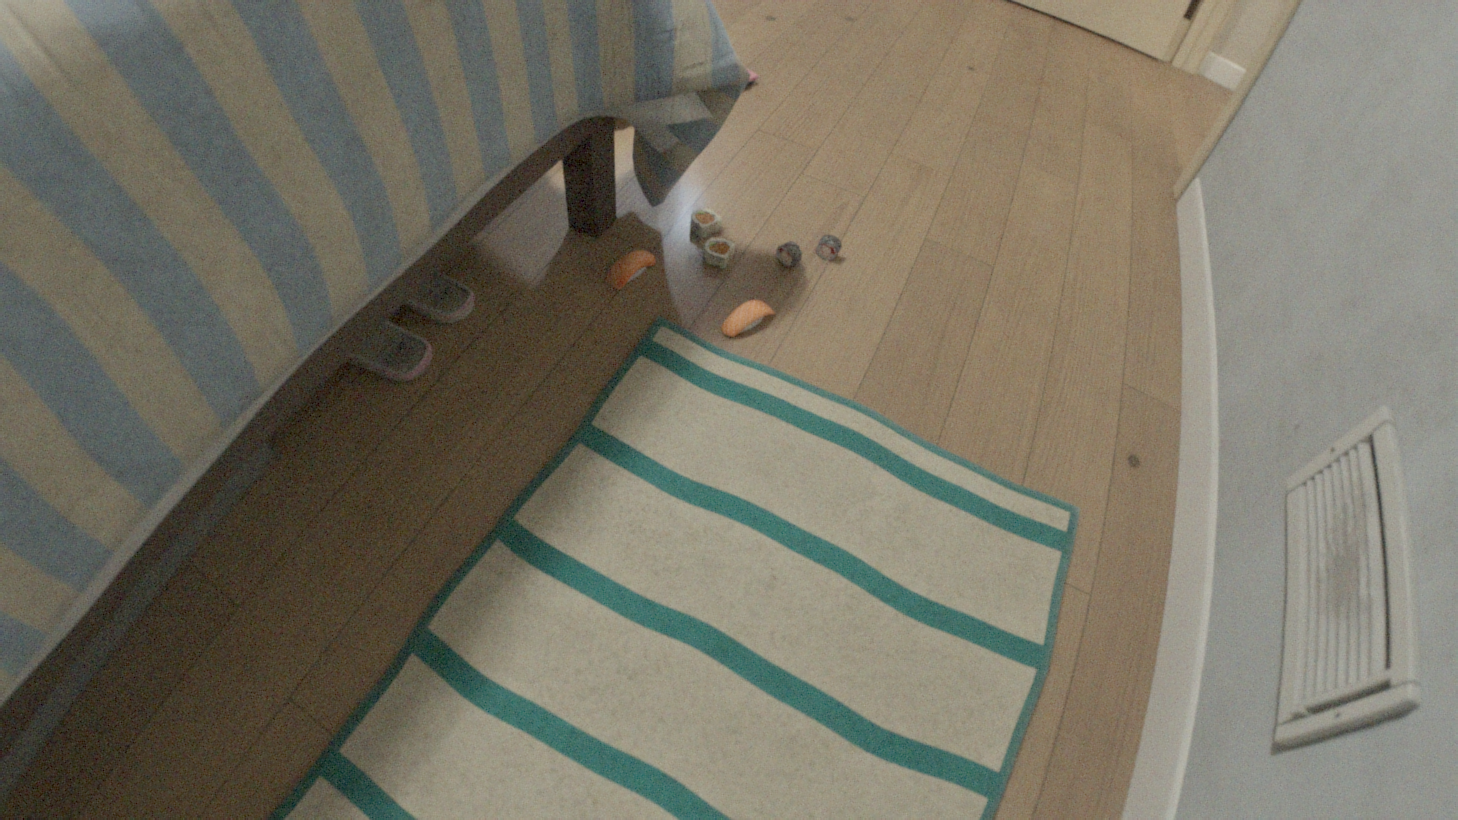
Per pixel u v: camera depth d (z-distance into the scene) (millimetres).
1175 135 1351
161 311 396
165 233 385
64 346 345
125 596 482
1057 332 948
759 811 579
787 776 598
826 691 647
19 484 339
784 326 938
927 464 802
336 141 478
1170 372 908
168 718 601
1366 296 502
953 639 677
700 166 1155
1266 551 548
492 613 688
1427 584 311
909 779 592
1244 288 799
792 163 1169
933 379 889
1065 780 585
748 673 658
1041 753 603
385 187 534
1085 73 1495
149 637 651
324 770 582
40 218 307
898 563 729
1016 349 925
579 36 687
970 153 1219
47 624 383
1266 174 814
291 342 518
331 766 585
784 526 756
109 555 421
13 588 351
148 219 372
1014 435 837
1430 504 336
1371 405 453
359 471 790
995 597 702
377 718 617
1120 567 725
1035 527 751
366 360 863
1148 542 743
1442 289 378
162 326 400
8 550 341
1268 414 640
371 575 713
